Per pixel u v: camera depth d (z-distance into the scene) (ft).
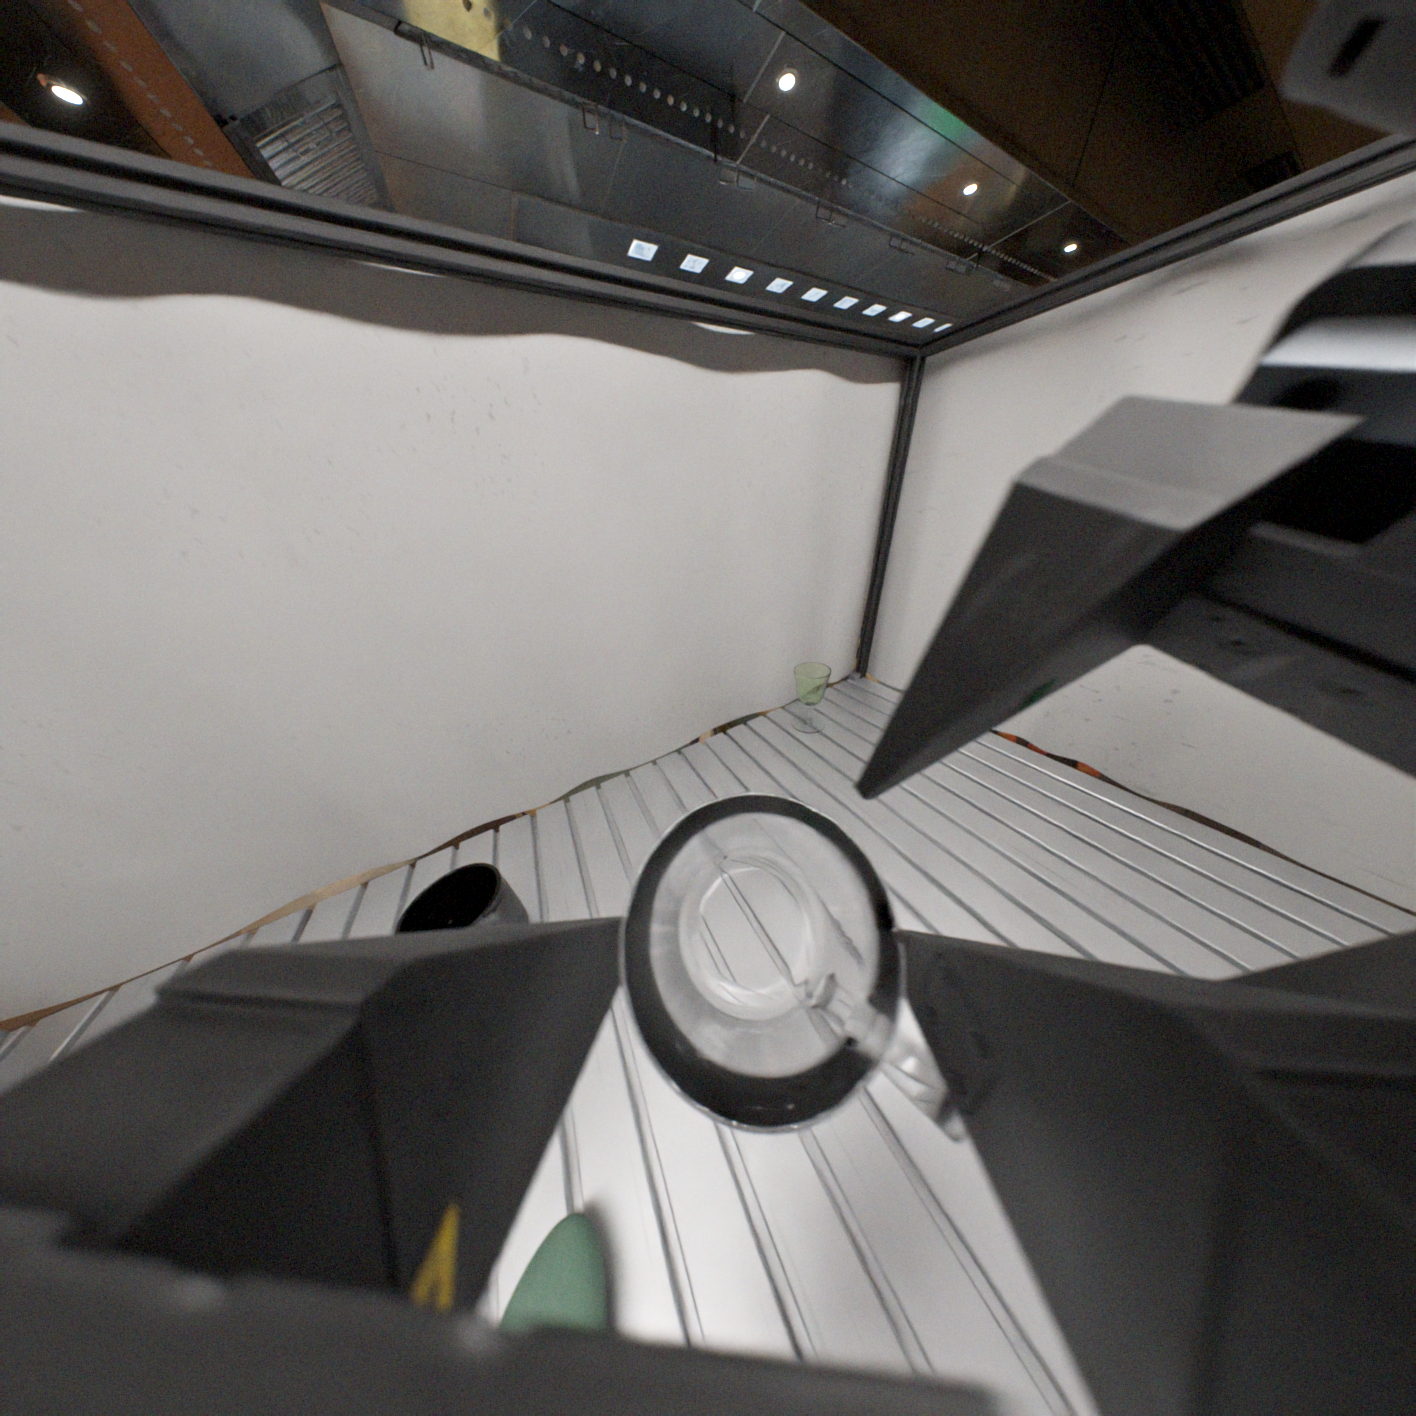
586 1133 0.789
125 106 2.162
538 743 1.548
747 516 1.597
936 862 1.298
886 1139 0.774
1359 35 0.200
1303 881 1.152
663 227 4.089
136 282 0.663
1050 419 1.353
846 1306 0.601
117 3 1.752
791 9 1.964
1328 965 0.186
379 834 1.360
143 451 0.745
